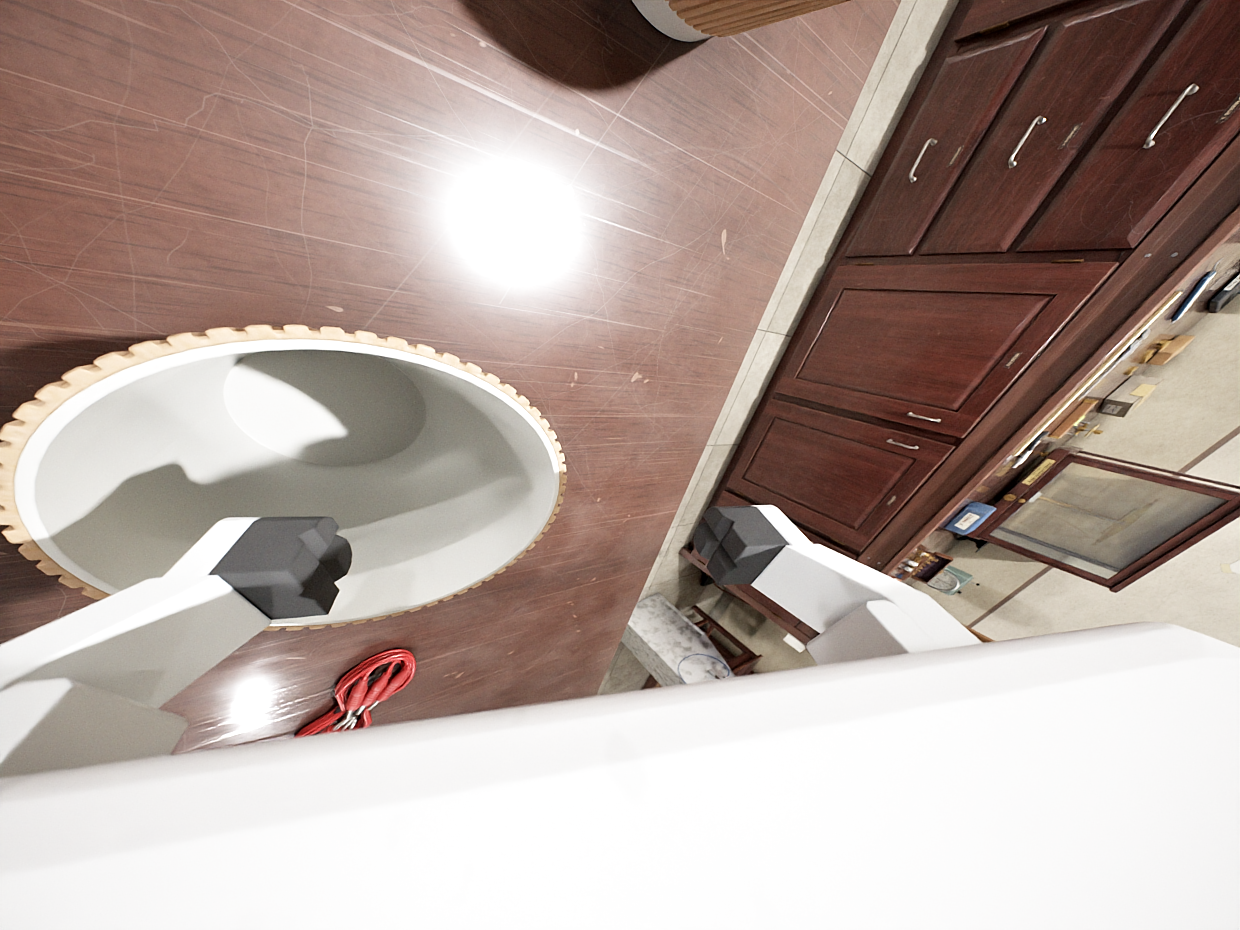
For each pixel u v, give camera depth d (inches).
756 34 6.19
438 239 5.84
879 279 48.23
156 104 4.01
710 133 6.78
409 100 4.83
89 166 4.04
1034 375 39.76
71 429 2.45
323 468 6.84
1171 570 53.75
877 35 7.13
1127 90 32.63
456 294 6.41
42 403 2.25
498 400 3.77
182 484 4.23
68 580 2.84
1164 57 30.67
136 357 2.30
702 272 8.45
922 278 44.92
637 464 11.46
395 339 2.90
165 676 2.10
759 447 66.56
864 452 53.34
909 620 2.39
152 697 2.08
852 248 49.92
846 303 51.60
